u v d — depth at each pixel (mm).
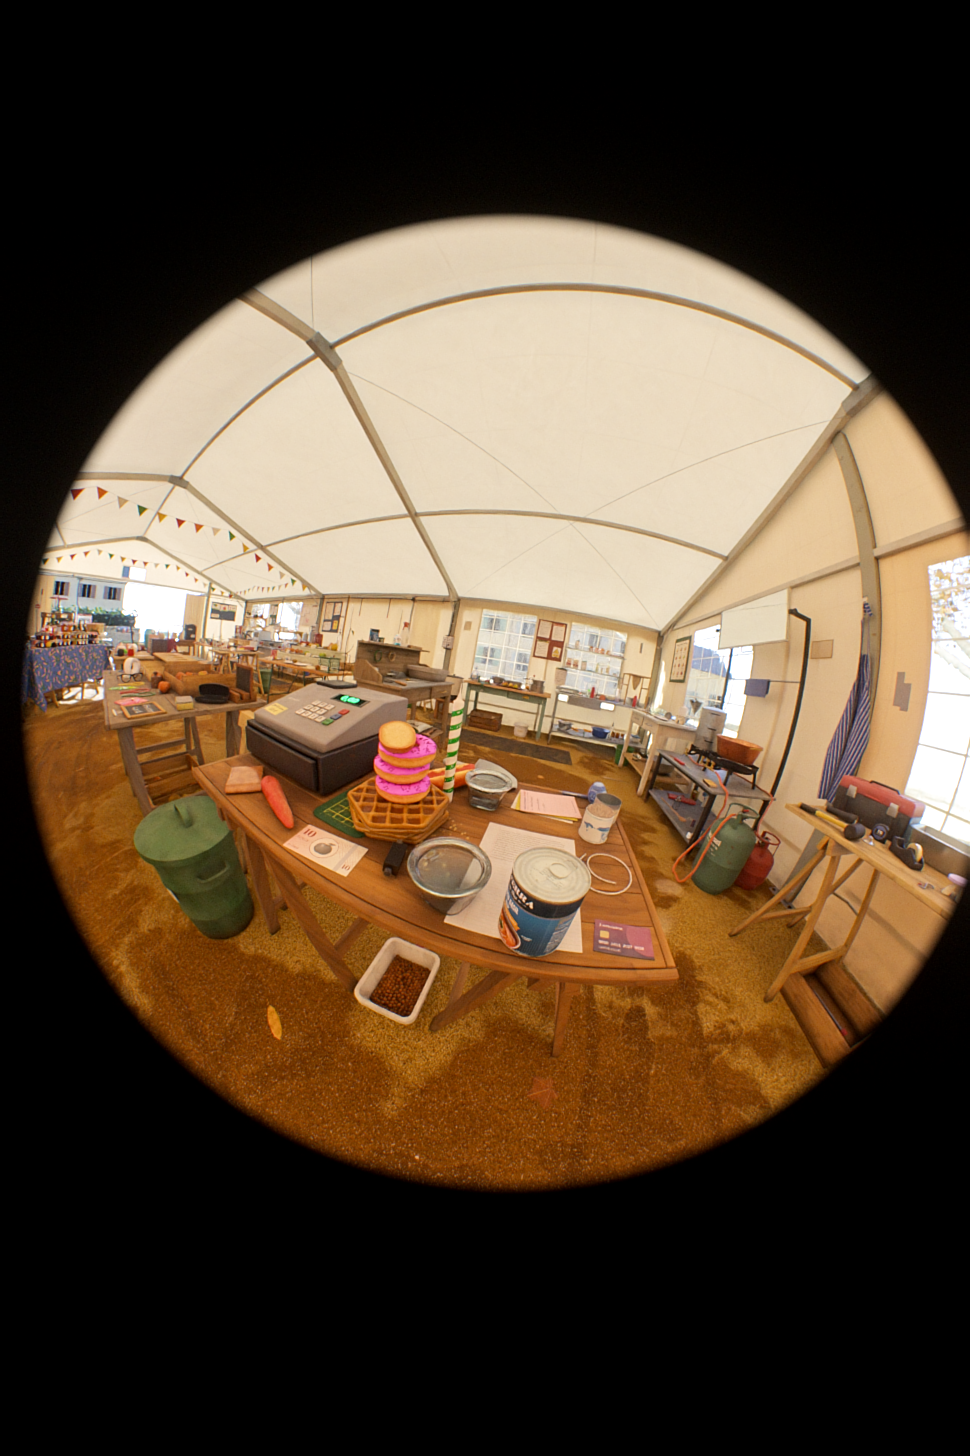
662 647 4099
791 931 589
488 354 832
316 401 1025
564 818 541
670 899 1022
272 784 343
